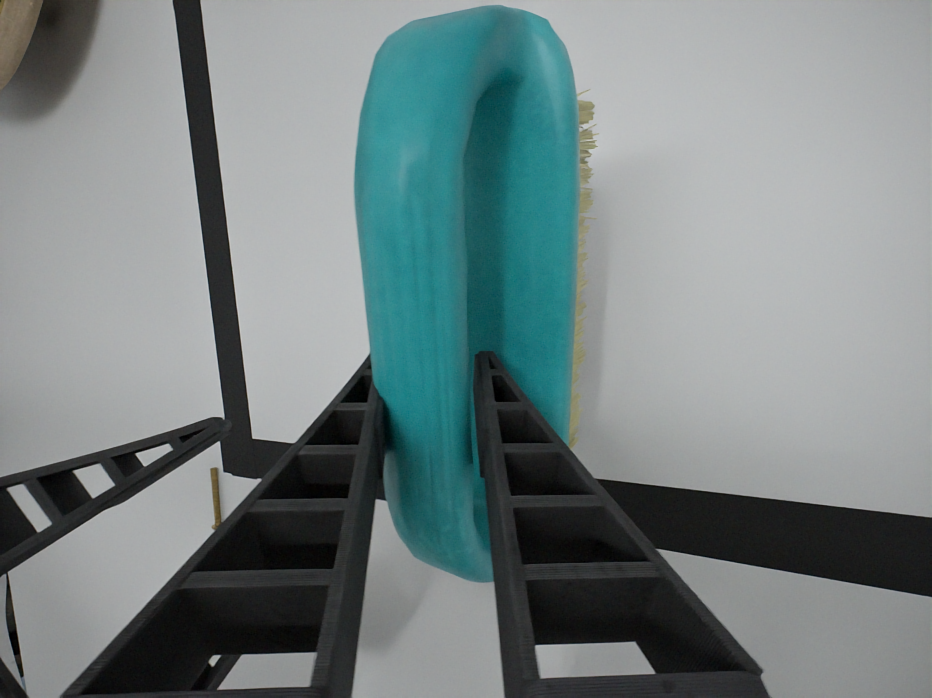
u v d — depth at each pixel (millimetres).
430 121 88
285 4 281
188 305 358
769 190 177
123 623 463
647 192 197
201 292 348
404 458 113
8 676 180
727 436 193
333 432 107
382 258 98
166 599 69
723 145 183
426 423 107
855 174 165
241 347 333
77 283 435
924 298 160
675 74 188
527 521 87
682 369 198
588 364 217
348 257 278
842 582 179
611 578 74
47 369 484
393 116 91
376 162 92
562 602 77
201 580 71
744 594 196
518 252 123
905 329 163
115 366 419
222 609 74
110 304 412
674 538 207
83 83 395
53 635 550
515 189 118
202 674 121
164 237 363
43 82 426
